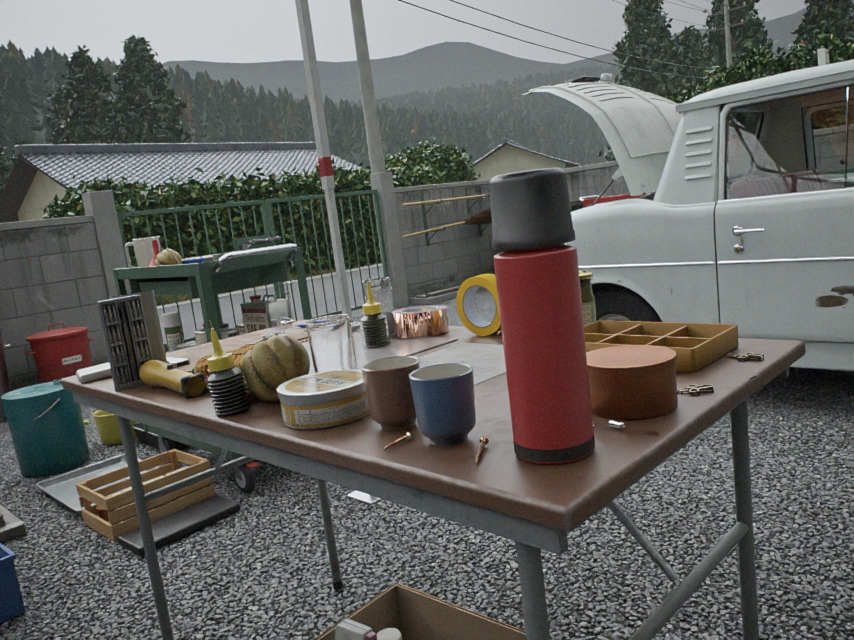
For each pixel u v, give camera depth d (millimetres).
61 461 3016
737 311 2645
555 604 1598
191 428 1010
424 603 1342
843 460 2178
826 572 1599
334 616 1669
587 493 556
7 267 4487
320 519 2215
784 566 1638
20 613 1854
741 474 992
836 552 1675
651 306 2973
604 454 631
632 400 708
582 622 1521
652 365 701
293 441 795
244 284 2569
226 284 2516
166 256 2577
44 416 2963
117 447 3301
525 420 623
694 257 2721
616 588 1640
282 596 1784
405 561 1892
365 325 1261
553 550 564
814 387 2899
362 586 1785
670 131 3322
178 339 2710
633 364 710
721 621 1462
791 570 1614
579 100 3110
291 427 832
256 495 2486
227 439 936
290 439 800
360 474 734
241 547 2092
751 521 1004
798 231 2439
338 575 1775
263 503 2410
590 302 1125
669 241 2780
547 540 567
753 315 2606
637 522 1946
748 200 2565
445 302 6898
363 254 14909
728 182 3620
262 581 1871
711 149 2671
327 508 1744
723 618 1475
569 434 614
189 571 1981
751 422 2603
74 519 2485
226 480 2675
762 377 827
